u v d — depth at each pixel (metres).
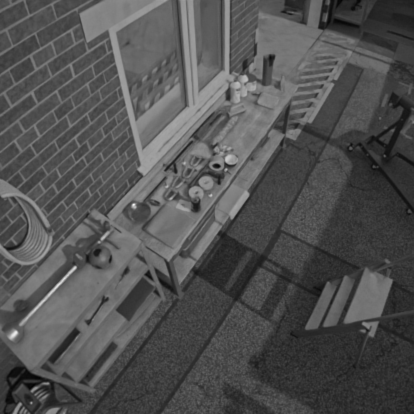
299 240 2.977
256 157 3.404
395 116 4.019
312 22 5.515
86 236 1.953
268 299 2.627
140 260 2.136
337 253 2.862
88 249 1.846
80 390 2.169
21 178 1.513
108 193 2.163
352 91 4.371
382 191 3.277
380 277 2.039
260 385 2.176
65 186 1.803
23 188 1.544
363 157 3.595
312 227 3.058
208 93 2.860
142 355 2.354
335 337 2.372
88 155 1.869
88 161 1.888
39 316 1.618
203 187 2.399
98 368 2.167
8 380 1.909
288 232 3.039
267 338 2.412
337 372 2.193
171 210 2.305
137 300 2.235
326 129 3.909
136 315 2.407
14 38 1.225
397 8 6.135
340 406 2.036
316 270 2.770
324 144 3.750
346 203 3.211
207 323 2.517
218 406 2.092
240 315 2.550
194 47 2.369
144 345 2.407
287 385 2.163
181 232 2.196
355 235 2.969
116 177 2.175
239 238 3.024
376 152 3.634
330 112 4.104
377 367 2.186
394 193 3.250
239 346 2.382
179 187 2.450
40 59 1.370
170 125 2.551
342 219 3.093
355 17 5.414
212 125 2.839
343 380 2.151
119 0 1.613
